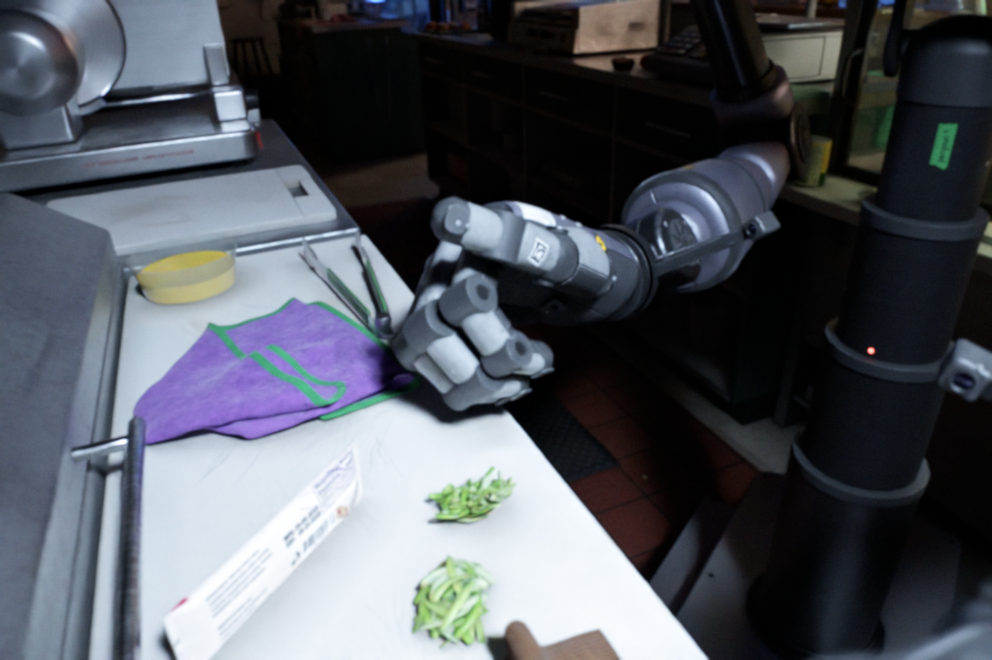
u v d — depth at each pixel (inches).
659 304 94.21
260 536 14.24
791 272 70.10
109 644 13.94
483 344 17.56
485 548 16.04
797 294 70.82
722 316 89.19
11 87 42.18
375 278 28.19
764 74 36.78
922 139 27.26
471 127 131.73
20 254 24.16
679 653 13.38
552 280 18.92
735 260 29.17
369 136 192.71
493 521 16.82
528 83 103.39
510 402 83.65
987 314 52.81
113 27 48.59
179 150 46.09
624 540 63.35
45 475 15.21
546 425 79.21
